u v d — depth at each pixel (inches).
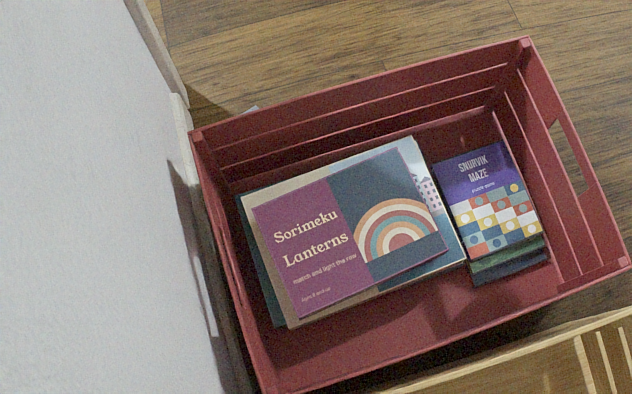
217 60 42.81
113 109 21.46
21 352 9.44
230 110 41.66
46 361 10.35
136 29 30.53
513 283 36.84
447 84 34.45
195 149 29.77
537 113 33.48
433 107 37.28
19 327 9.67
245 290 32.87
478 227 36.20
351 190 32.64
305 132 34.57
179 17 43.94
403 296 36.64
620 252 28.44
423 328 36.08
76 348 12.06
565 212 33.67
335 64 42.69
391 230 32.02
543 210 36.74
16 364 9.11
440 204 34.25
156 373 17.64
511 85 35.68
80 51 18.45
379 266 31.48
